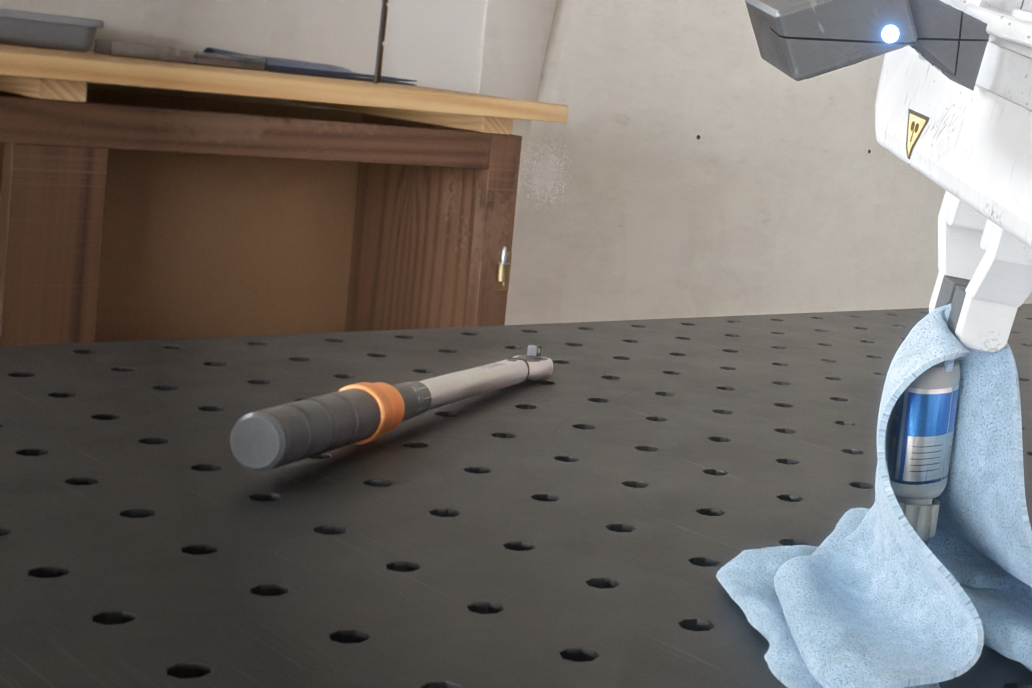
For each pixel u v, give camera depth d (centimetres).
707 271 238.6
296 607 49.5
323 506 60.9
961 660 47.4
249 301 171.2
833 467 77.3
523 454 72.8
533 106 155.4
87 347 86.0
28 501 57.3
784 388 97.2
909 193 273.3
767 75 242.4
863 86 259.9
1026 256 49.4
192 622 47.3
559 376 92.9
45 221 125.8
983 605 53.9
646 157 225.9
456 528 60.0
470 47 201.3
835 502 70.4
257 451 62.4
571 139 215.1
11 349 83.3
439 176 167.8
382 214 175.4
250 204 169.7
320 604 50.1
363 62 190.1
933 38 47.6
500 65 204.5
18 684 41.5
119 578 50.4
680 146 230.7
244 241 169.8
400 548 56.7
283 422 62.7
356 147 146.1
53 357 82.4
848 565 55.0
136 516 57.9
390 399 71.2
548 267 215.3
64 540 53.5
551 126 212.2
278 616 48.6
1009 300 50.6
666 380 95.5
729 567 55.6
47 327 127.2
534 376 89.5
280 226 172.8
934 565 48.1
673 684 46.6
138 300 161.9
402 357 93.3
